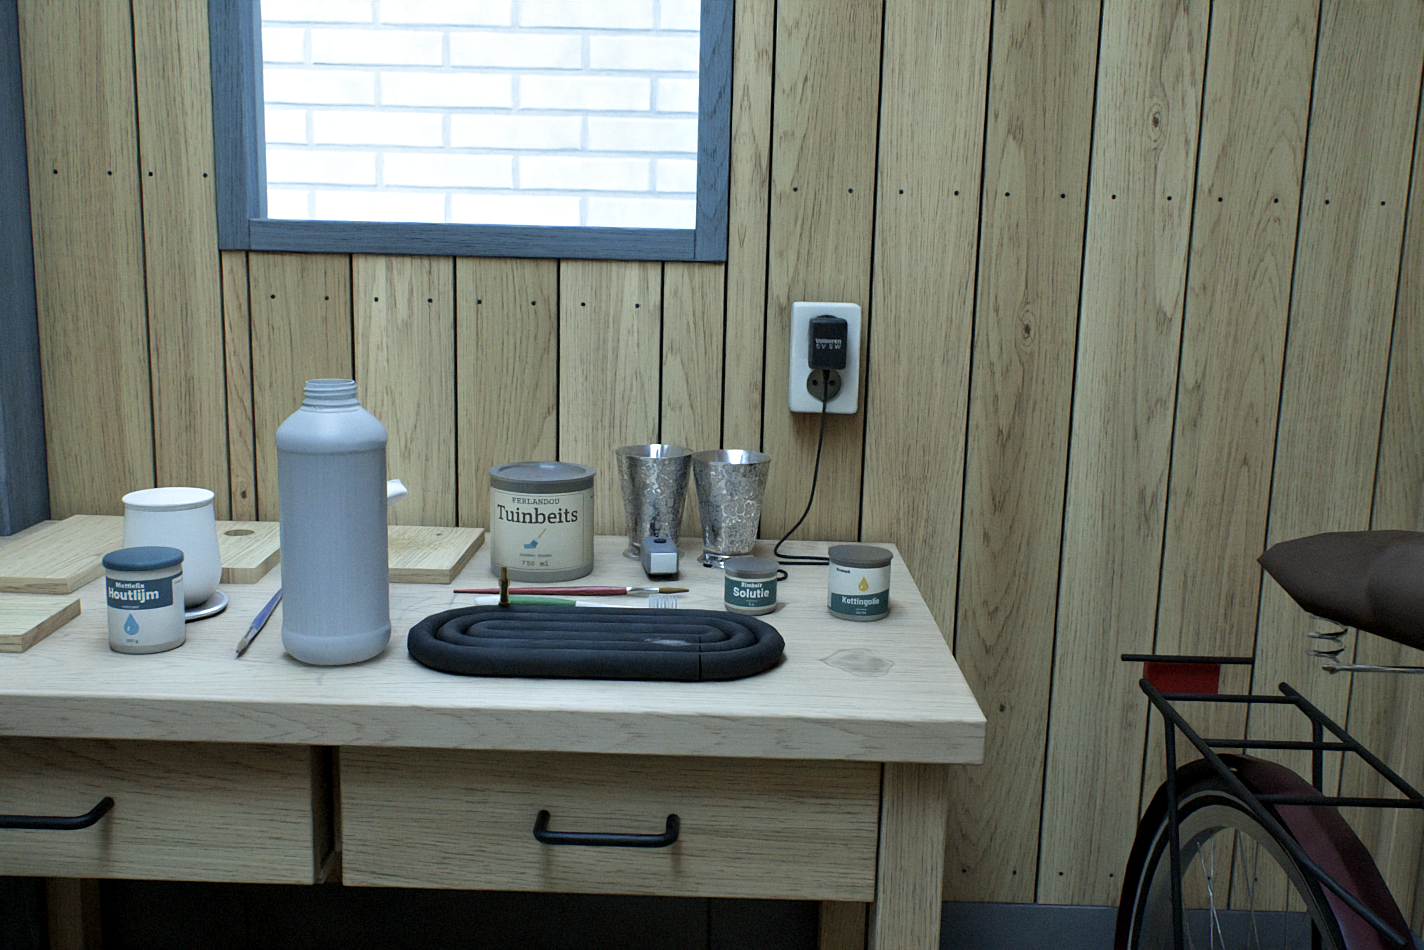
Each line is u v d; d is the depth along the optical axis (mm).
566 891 1068
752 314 1512
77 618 1195
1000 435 1532
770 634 1125
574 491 1342
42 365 1537
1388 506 1539
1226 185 1477
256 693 1021
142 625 1097
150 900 1656
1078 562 1557
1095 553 1555
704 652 1074
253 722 1013
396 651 1127
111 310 1524
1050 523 1549
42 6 1465
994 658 1580
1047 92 1463
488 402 1536
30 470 1525
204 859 1069
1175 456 1533
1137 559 1555
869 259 1499
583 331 1519
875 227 1495
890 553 1255
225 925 1660
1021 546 1555
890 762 1041
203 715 1013
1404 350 1506
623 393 1531
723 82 1461
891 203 1487
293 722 1013
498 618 1160
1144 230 1487
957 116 1469
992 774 1606
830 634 1201
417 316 1519
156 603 1099
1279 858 1178
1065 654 1577
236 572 1316
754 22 1455
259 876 1071
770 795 1050
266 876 1071
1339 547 976
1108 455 1534
